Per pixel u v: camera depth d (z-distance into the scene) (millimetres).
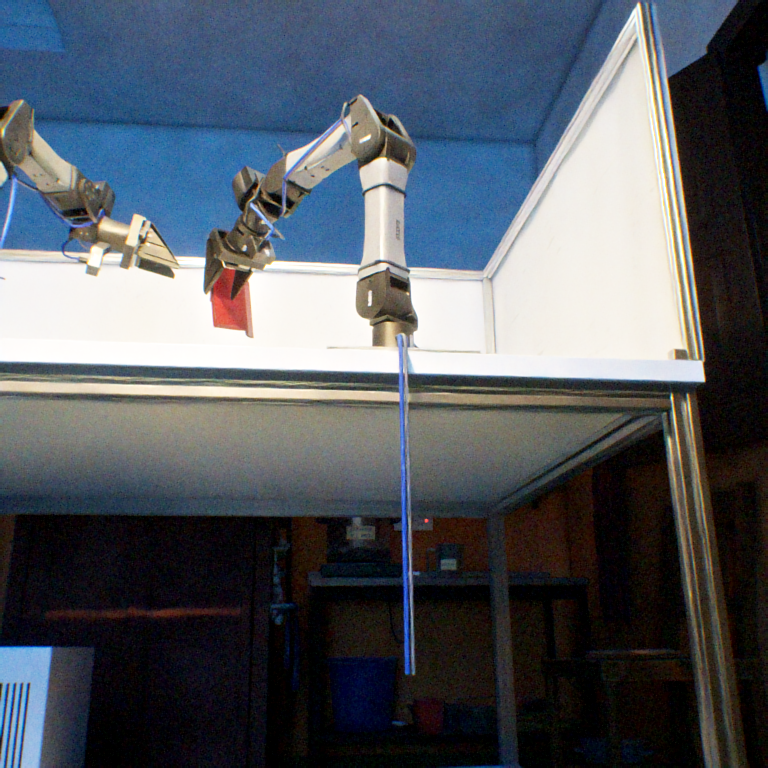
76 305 2107
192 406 1204
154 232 1624
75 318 2095
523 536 3522
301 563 3399
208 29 3373
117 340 2089
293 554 3408
